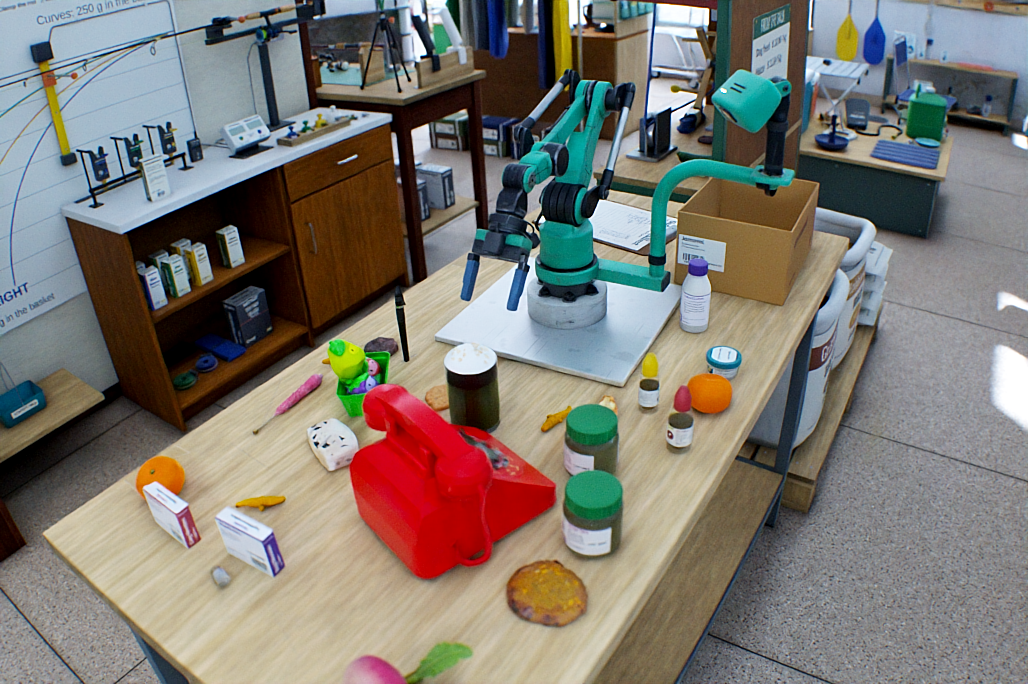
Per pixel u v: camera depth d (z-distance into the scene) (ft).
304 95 10.437
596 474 2.843
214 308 10.000
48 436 8.327
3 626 5.906
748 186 5.157
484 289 4.826
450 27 10.559
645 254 5.119
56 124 7.408
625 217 5.700
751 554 6.321
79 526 3.092
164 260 7.950
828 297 6.785
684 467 3.244
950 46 17.845
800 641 5.467
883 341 9.125
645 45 17.163
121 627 5.938
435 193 11.852
